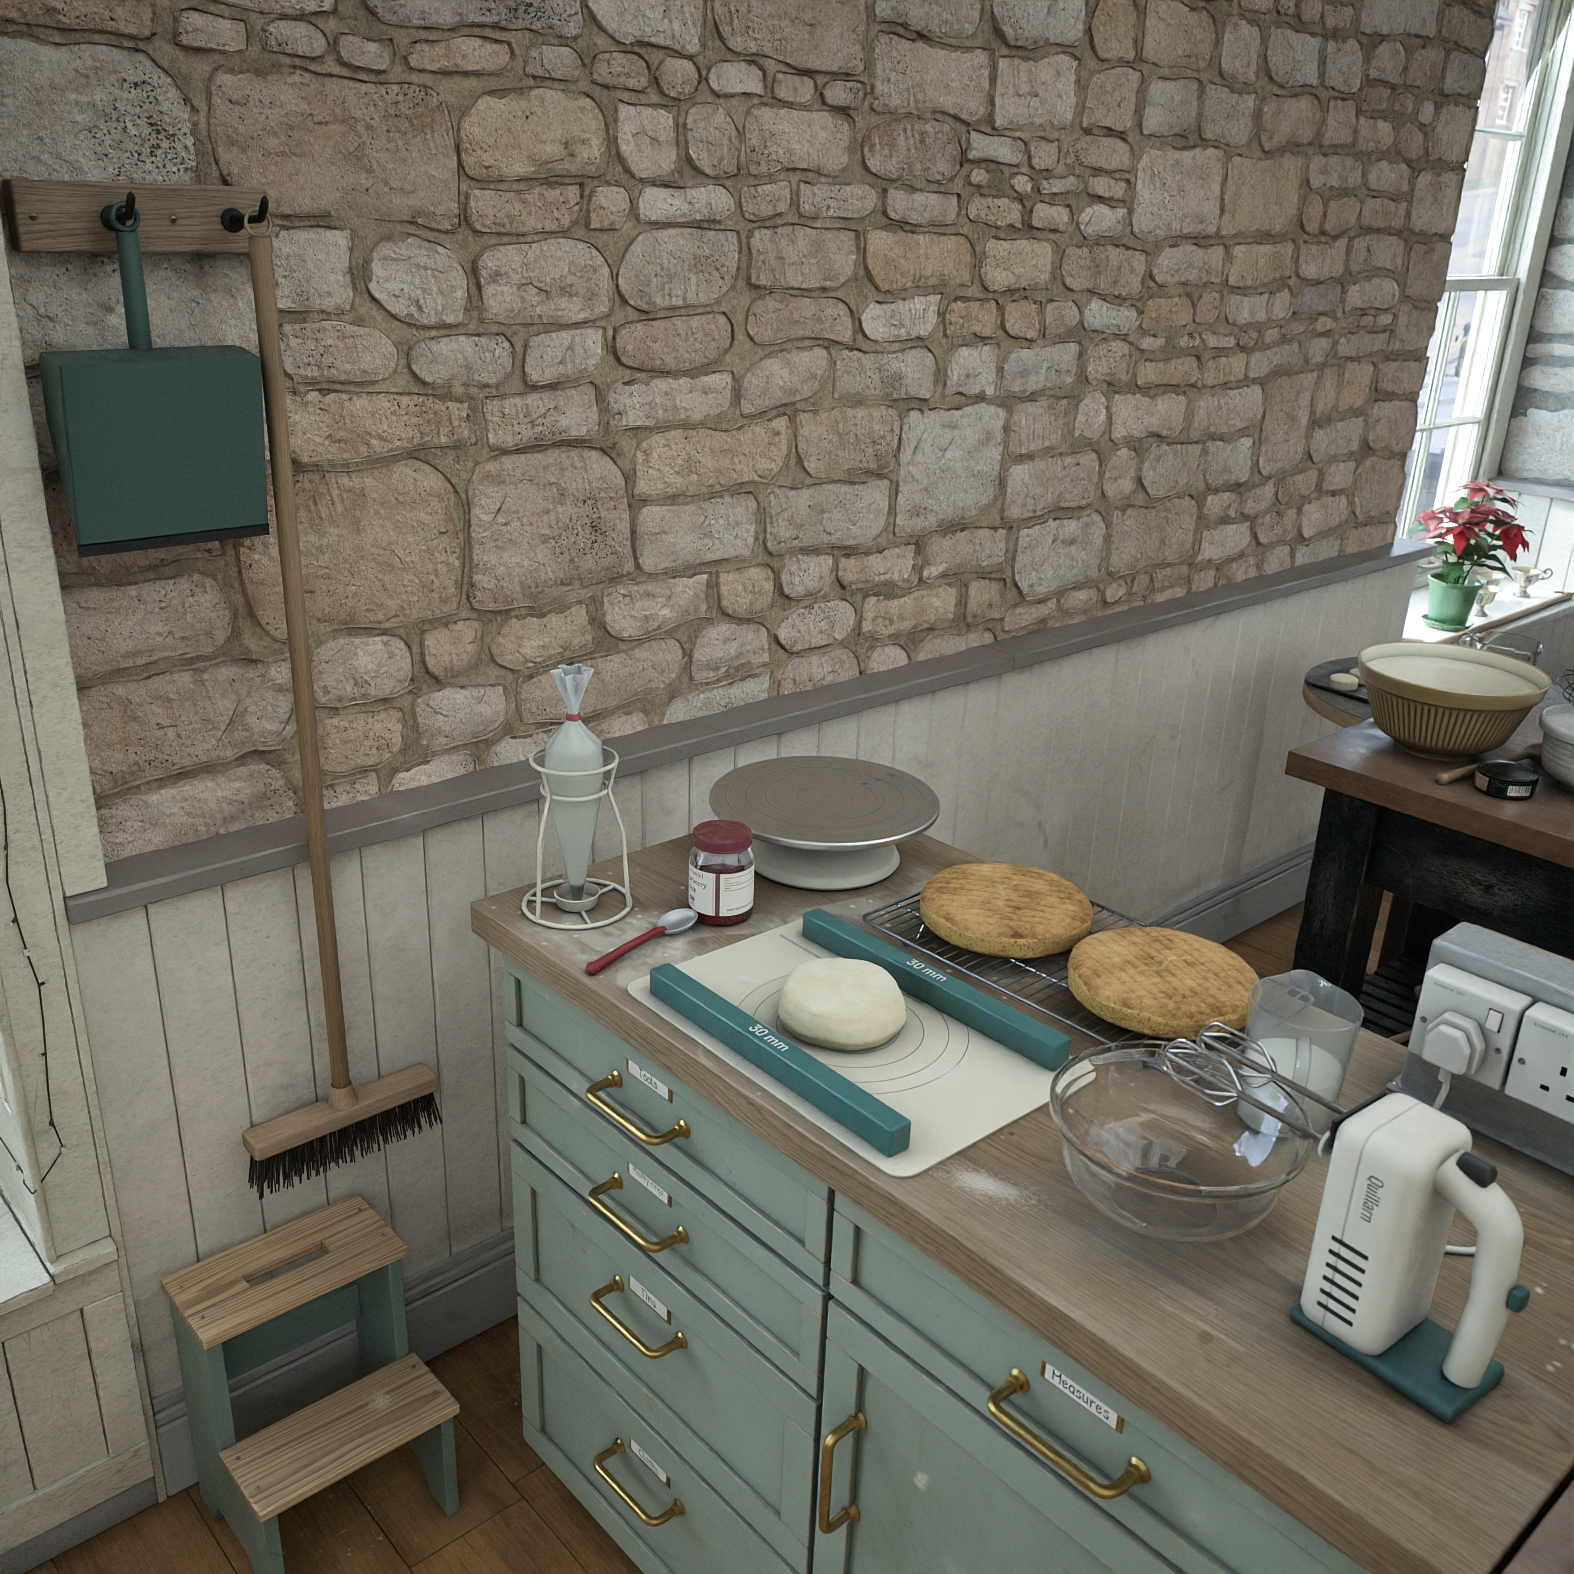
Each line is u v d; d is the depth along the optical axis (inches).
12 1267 71.03
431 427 74.45
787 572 94.11
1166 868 135.30
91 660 66.65
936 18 88.09
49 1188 70.25
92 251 60.13
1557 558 187.36
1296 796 148.77
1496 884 84.12
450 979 83.43
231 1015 74.71
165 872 69.37
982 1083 54.49
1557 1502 37.64
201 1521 79.32
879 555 99.51
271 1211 80.11
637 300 80.34
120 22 59.69
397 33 67.32
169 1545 77.86
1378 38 120.58
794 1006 56.54
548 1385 76.04
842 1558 57.84
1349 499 141.49
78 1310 73.32
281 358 63.69
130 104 60.87
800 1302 56.35
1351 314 131.15
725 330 84.90
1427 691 85.45
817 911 64.60
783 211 85.04
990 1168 49.88
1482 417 186.21
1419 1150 39.37
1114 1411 44.27
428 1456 80.19
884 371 94.29
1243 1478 39.73
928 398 98.31
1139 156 104.98
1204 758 133.71
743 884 65.17
